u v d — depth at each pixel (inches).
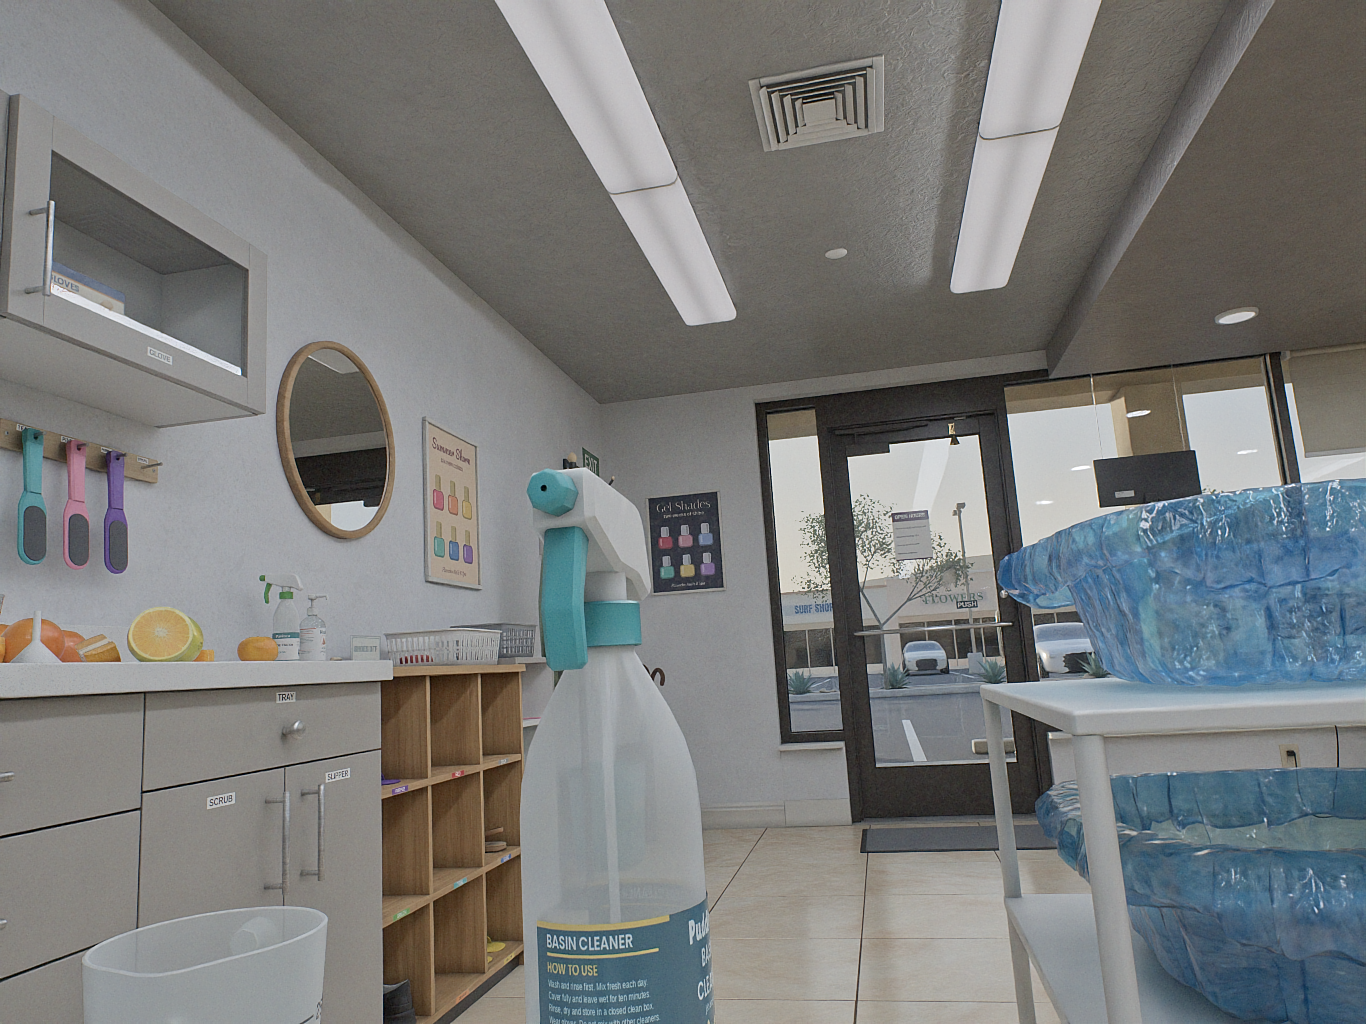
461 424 139.33
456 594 132.28
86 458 70.97
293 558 95.94
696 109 104.00
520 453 162.15
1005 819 49.59
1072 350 177.01
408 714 92.47
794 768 194.06
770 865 156.88
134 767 47.63
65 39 73.54
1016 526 194.65
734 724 197.84
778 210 128.30
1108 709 26.49
